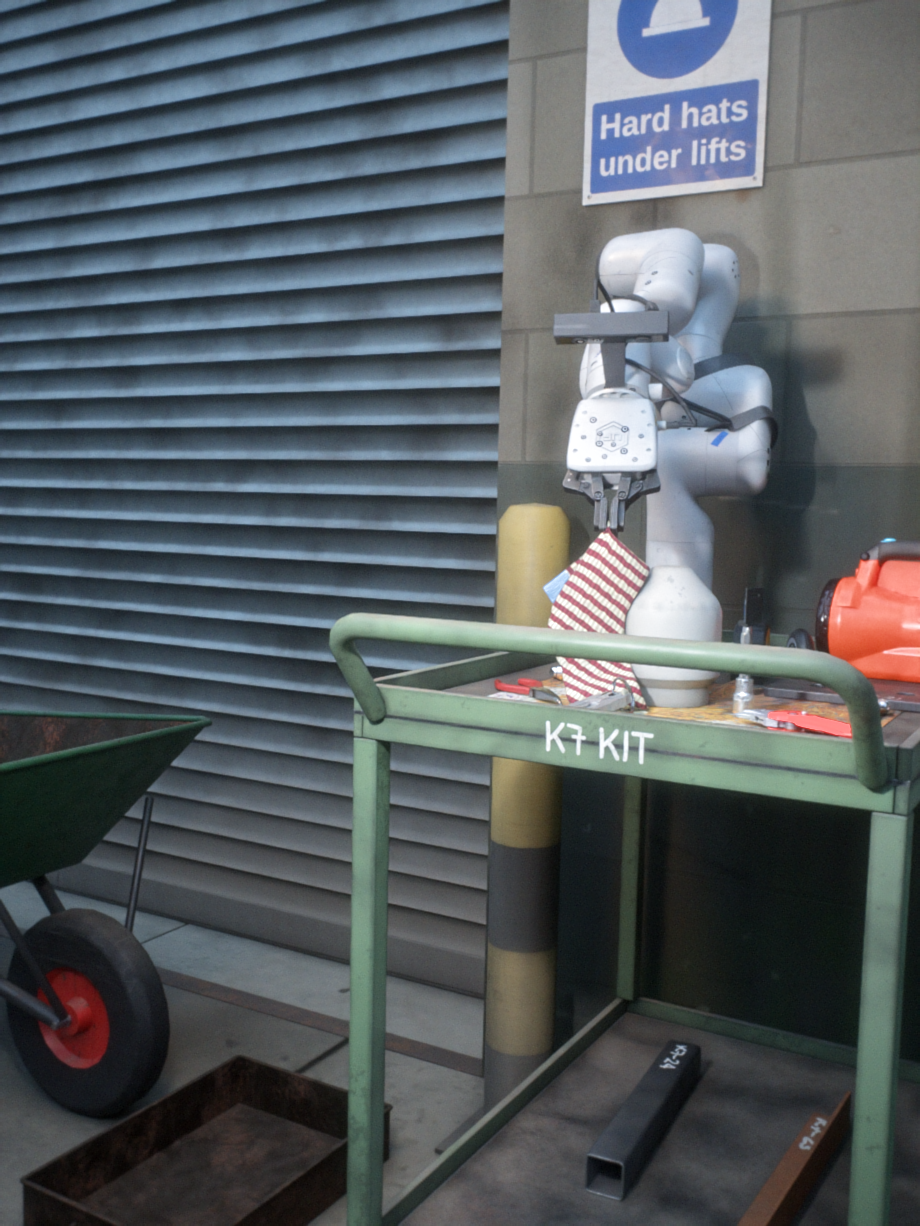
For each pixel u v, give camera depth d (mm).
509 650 1076
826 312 1831
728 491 1679
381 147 2569
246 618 2841
